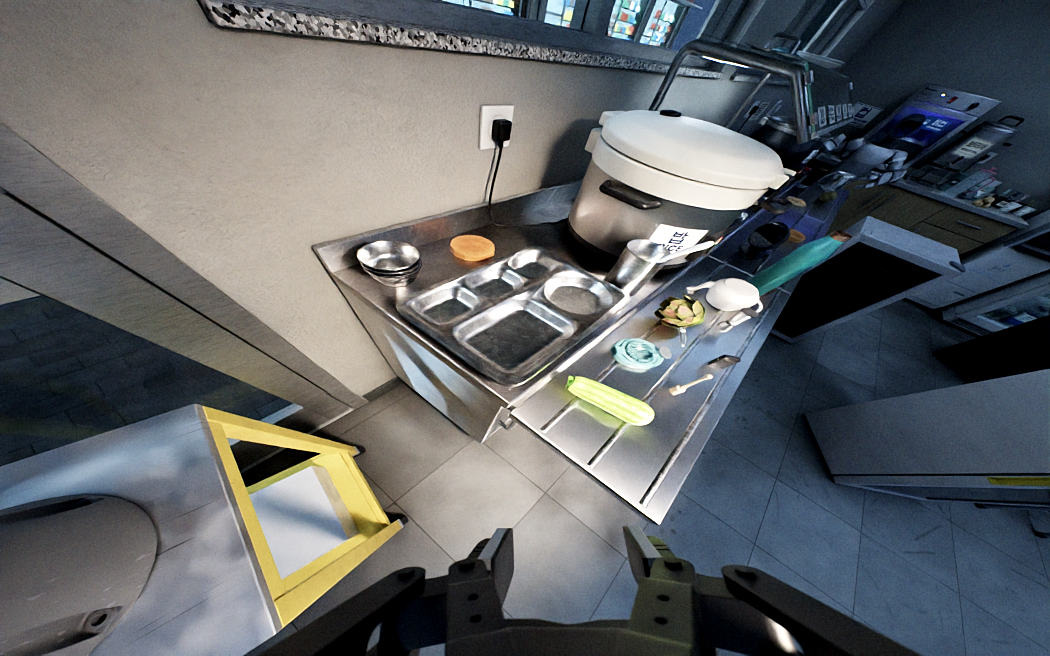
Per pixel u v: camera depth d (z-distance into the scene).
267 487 0.773
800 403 1.701
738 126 1.734
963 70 2.097
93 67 0.271
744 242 1.156
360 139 0.464
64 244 0.349
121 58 0.277
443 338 0.488
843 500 1.354
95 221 0.343
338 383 0.979
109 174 0.325
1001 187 2.330
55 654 0.256
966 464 1.042
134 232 0.372
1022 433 0.957
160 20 0.275
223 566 0.331
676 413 0.575
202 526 0.349
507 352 0.527
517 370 0.494
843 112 1.004
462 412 0.831
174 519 0.349
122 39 0.270
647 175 0.566
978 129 2.066
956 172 2.406
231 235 0.448
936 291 2.625
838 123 0.928
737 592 0.078
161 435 0.401
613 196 0.602
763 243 1.014
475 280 0.619
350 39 0.358
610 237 0.715
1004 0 1.863
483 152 0.643
